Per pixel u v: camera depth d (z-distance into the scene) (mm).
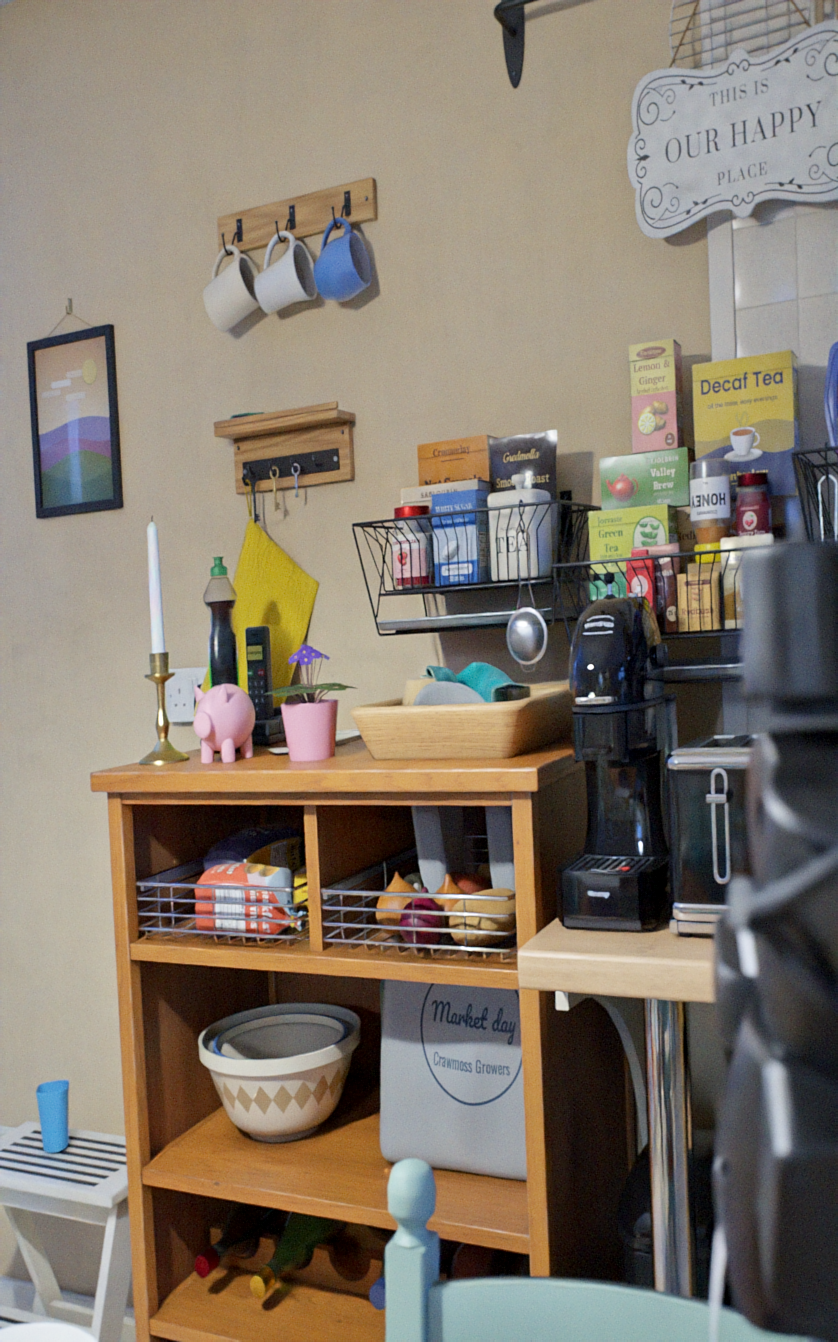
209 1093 2176
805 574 354
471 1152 1852
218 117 2366
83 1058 2658
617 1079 2006
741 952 444
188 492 2447
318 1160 1956
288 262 2196
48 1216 2731
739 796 1459
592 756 1564
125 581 2532
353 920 1892
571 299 2068
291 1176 1906
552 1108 1700
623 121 2011
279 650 2320
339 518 2294
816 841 331
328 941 1792
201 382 2418
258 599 2324
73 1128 2506
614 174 2023
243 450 2359
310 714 1871
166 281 2443
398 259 2209
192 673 2436
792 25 1822
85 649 2591
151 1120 2022
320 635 2327
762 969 365
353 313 2257
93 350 2527
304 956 1810
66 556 2600
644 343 1901
